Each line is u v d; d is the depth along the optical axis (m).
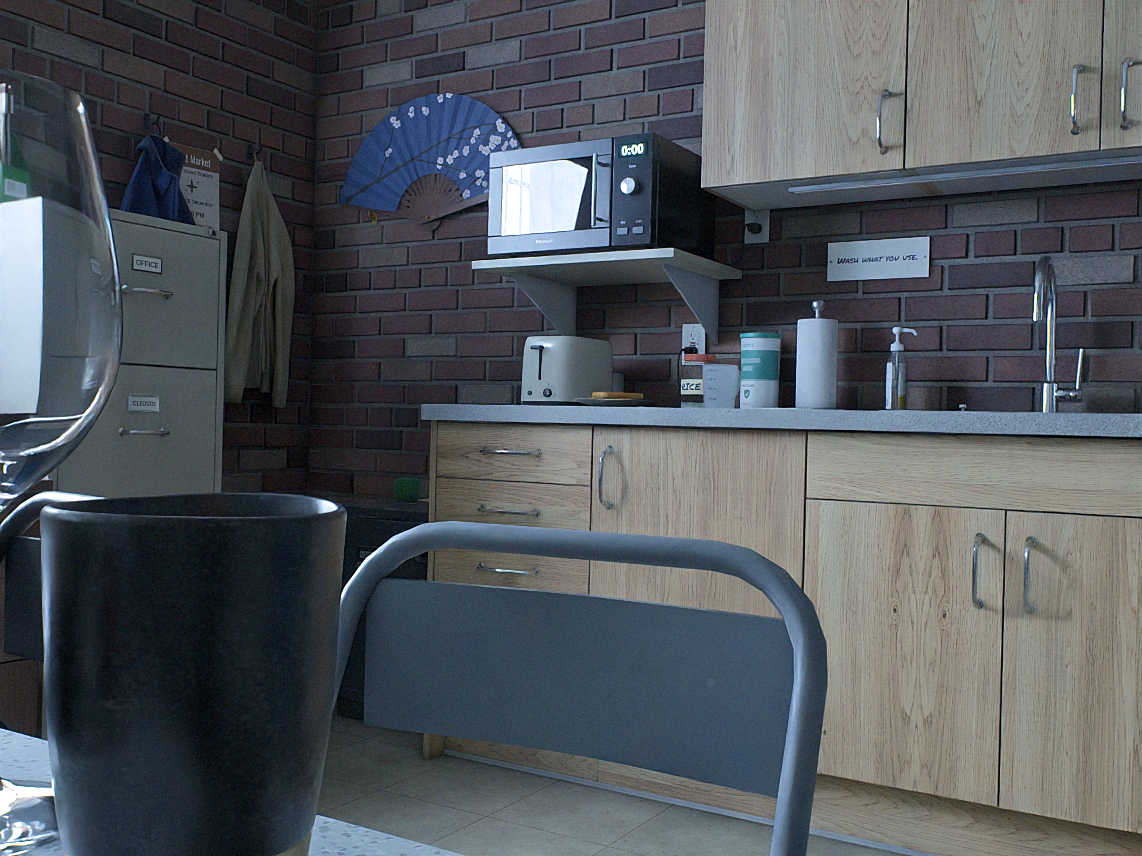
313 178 3.905
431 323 3.647
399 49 3.723
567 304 3.309
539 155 2.921
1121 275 2.596
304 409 3.894
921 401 2.828
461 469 2.835
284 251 3.702
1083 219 2.643
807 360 2.820
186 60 3.433
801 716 0.713
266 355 3.602
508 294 3.485
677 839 2.365
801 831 0.688
